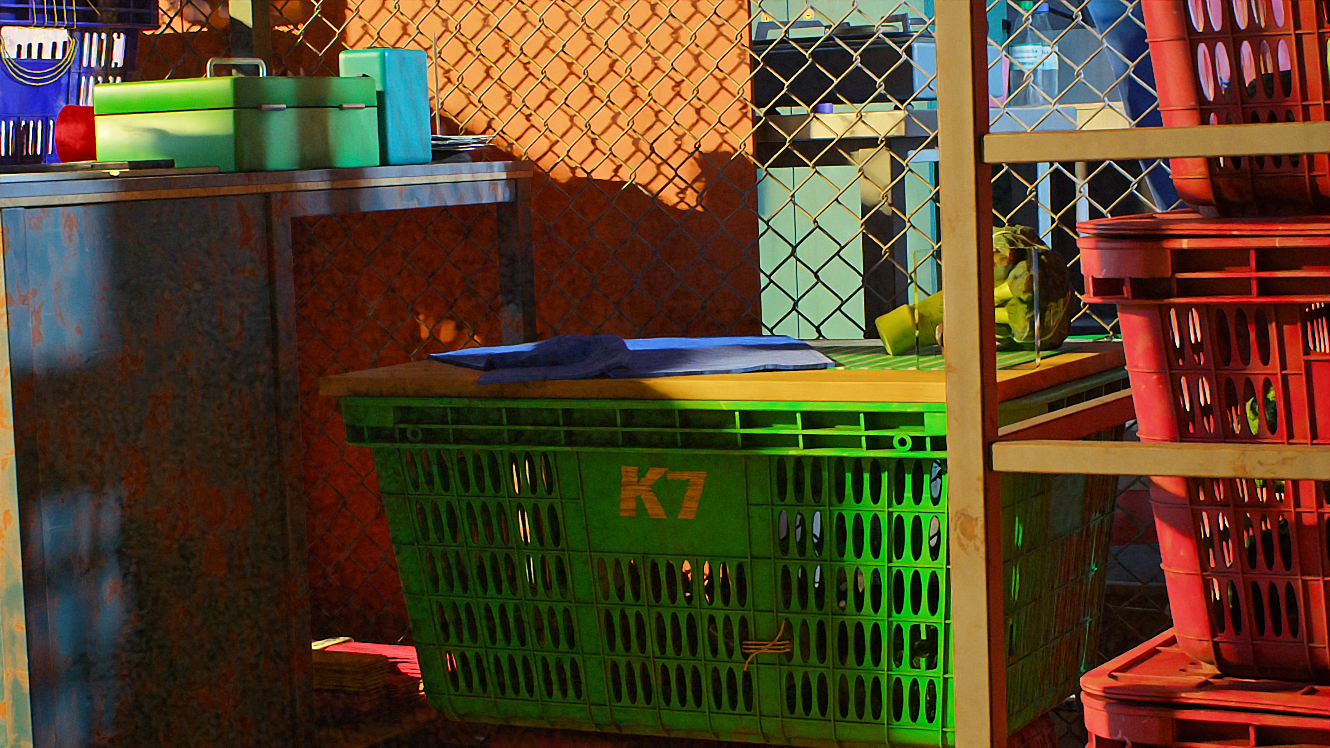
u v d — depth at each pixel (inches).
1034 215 133.26
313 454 129.59
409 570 102.25
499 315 122.10
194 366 97.81
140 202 95.02
